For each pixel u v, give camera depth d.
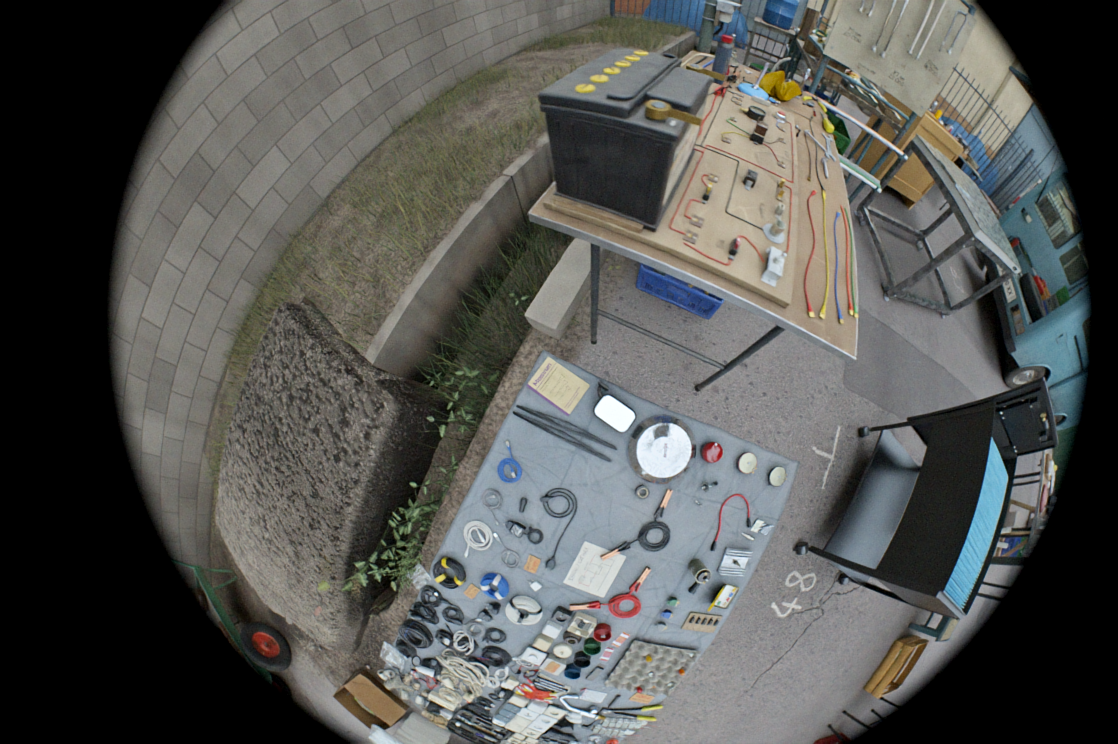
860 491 0.722
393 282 1.097
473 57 1.854
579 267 1.145
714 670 0.550
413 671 0.472
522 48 2.266
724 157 0.498
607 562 0.811
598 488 0.929
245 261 0.920
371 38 0.972
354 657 0.427
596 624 0.695
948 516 0.278
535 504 0.903
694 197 0.446
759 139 0.518
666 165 0.302
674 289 1.227
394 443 0.875
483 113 1.650
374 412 0.796
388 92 1.392
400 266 1.100
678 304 1.185
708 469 0.945
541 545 0.838
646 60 0.321
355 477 0.713
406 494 1.104
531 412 1.032
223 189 0.601
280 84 0.628
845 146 1.249
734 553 0.775
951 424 0.459
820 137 0.607
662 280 1.084
